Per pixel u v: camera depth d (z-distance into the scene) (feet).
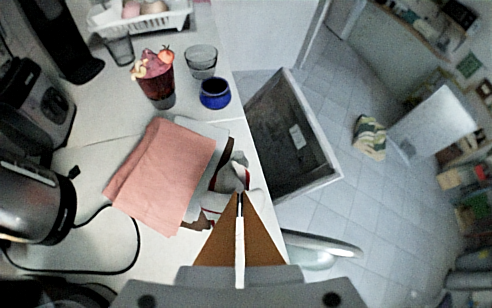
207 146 1.050
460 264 3.310
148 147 1.029
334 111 5.759
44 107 0.764
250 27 4.363
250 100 3.044
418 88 5.877
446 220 4.336
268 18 4.216
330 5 8.708
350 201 4.271
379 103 6.533
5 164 0.392
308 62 6.999
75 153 1.002
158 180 0.921
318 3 4.365
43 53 1.043
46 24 0.791
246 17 4.062
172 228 0.869
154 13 1.577
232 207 0.435
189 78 1.477
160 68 0.945
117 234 0.836
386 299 3.084
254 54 5.256
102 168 0.996
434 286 3.200
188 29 1.912
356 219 4.054
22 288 0.322
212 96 1.172
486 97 3.360
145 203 0.877
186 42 1.756
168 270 0.803
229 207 0.434
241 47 4.905
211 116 1.309
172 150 1.018
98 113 1.184
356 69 7.523
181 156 1.006
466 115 2.893
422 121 4.176
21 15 0.570
